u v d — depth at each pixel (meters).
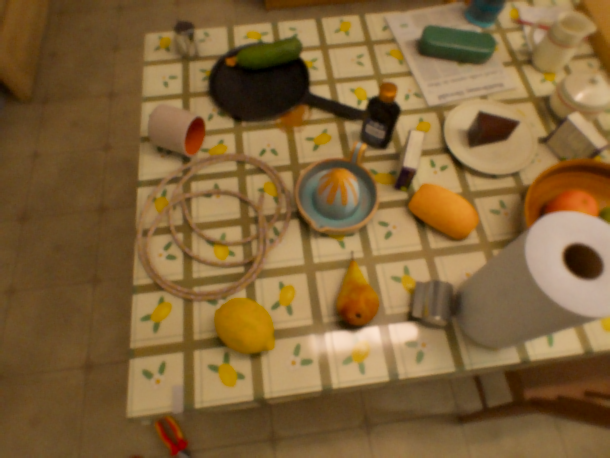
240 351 0.576
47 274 1.451
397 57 0.875
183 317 0.638
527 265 0.432
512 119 0.727
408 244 0.690
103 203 1.573
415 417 1.257
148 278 0.663
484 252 0.686
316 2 2.038
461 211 0.658
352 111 0.784
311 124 0.800
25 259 1.475
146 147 0.774
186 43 0.835
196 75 0.852
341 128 0.796
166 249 0.685
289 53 0.815
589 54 0.883
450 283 0.617
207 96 0.830
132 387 0.615
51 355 1.333
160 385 0.594
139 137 1.707
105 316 1.388
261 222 0.690
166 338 0.623
